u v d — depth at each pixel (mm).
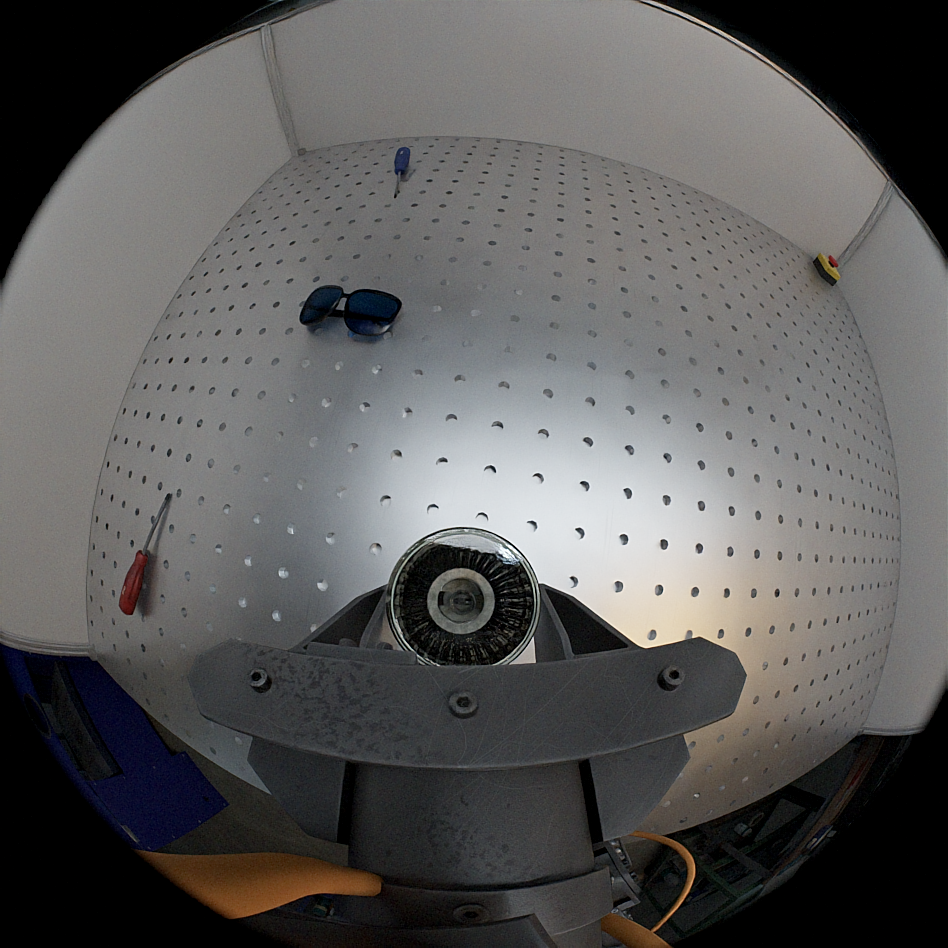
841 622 321
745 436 400
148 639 308
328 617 337
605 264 472
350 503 371
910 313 249
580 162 579
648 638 345
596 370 418
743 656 322
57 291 150
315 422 395
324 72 353
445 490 376
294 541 358
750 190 504
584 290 454
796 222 503
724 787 262
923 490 281
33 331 121
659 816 259
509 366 416
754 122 285
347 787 58
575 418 400
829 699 284
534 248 476
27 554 152
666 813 259
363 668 58
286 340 428
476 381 410
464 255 469
